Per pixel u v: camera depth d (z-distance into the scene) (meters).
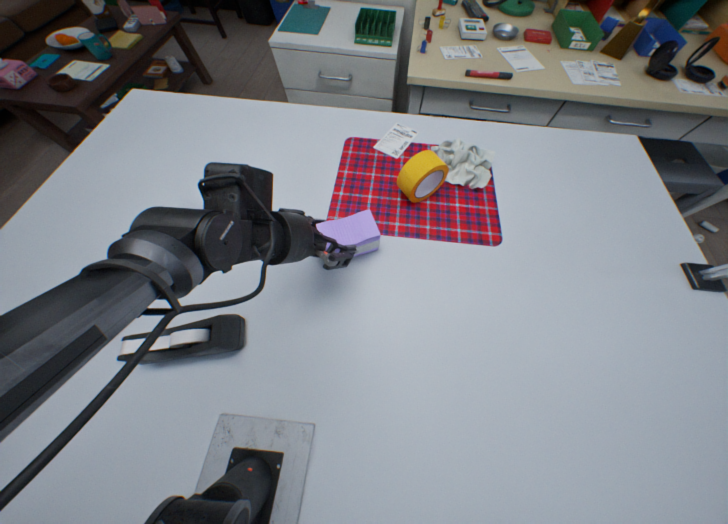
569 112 0.792
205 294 0.467
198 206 0.557
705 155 1.393
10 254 0.492
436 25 0.876
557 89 0.720
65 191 0.565
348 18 1.005
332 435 0.376
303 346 0.431
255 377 0.407
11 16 1.490
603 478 0.362
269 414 0.385
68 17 1.739
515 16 0.928
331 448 0.368
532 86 0.723
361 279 0.491
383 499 0.345
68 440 0.105
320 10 1.023
